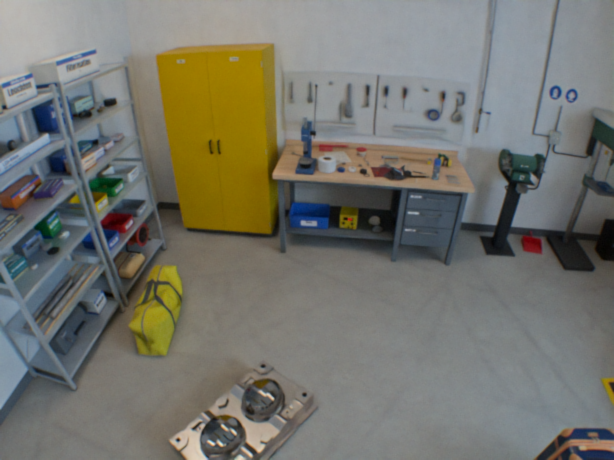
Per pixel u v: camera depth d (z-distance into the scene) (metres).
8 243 1.868
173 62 3.150
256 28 3.346
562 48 2.916
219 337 2.986
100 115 2.702
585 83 3.039
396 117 3.620
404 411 2.399
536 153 3.333
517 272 3.564
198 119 3.436
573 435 1.564
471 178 3.863
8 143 2.056
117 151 2.951
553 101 3.220
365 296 3.363
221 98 3.292
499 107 3.386
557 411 2.236
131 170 3.401
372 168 3.461
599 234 3.925
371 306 3.257
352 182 3.301
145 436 2.237
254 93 3.227
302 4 3.163
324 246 3.998
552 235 3.992
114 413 2.363
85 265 2.873
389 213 4.103
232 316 3.180
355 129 3.759
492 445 2.108
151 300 2.958
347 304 3.285
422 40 3.179
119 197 3.040
